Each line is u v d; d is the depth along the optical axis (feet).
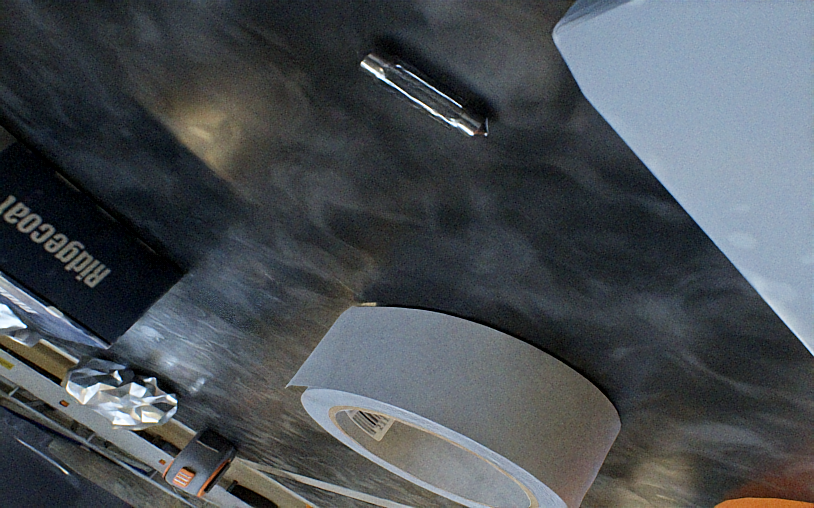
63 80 0.789
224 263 1.051
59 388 17.949
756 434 0.766
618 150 0.503
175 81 0.687
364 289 0.904
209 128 0.734
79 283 1.061
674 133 0.266
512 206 0.615
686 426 0.825
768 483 0.856
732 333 0.629
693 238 0.546
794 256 0.292
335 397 0.855
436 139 0.584
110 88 0.756
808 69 0.221
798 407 0.683
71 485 16.636
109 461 19.657
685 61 0.239
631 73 0.253
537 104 0.501
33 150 1.009
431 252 0.747
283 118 0.658
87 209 1.064
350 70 0.559
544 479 0.772
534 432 0.778
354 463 1.895
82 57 0.727
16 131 0.977
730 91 0.240
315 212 0.787
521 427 0.774
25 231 1.007
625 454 0.982
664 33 0.235
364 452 1.044
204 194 0.877
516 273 0.706
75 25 0.682
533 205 0.601
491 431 0.762
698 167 0.275
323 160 0.688
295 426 1.829
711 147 0.264
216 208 0.896
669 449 0.902
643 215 0.550
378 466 1.789
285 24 0.547
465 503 1.029
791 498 0.863
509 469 0.782
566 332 0.763
